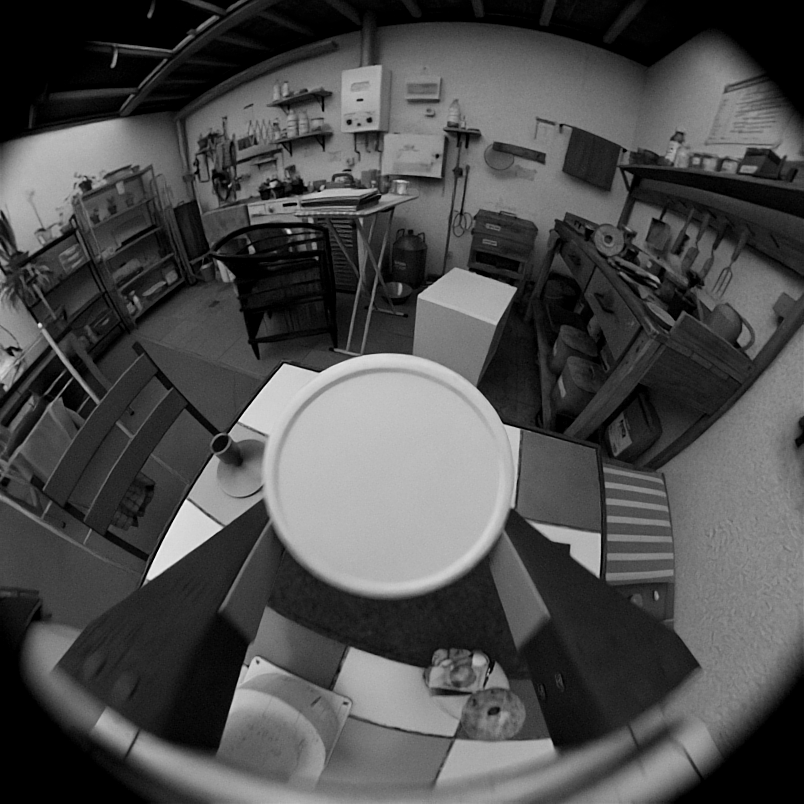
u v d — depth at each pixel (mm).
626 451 808
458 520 71
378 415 71
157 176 1249
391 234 2089
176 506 280
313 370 484
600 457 384
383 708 153
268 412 411
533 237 1463
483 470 72
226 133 1380
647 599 378
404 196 1158
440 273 2254
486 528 71
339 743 111
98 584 452
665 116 410
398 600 246
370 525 69
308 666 181
